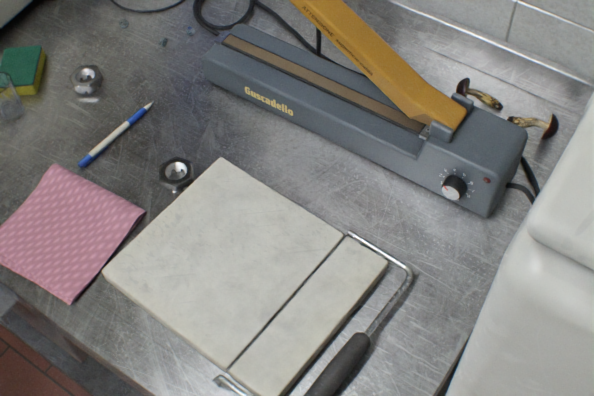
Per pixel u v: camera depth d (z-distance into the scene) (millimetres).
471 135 827
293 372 743
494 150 814
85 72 1018
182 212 864
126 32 1084
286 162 928
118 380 1466
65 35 1086
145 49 1060
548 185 191
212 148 946
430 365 763
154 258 828
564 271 190
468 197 850
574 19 890
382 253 823
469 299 807
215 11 1104
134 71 1034
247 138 954
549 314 195
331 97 916
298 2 813
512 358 225
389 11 1032
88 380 1466
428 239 855
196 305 791
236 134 958
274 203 868
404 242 853
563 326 195
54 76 1034
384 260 817
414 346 776
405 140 872
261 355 755
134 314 808
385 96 915
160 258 827
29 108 999
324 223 849
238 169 899
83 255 849
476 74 1010
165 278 812
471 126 835
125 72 1033
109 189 912
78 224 875
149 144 953
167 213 864
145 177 921
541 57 943
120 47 1065
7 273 843
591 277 188
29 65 1017
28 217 881
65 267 839
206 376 763
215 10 1106
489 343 229
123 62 1046
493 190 813
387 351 774
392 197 892
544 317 197
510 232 856
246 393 732
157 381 761
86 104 999
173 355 778
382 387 750
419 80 836
